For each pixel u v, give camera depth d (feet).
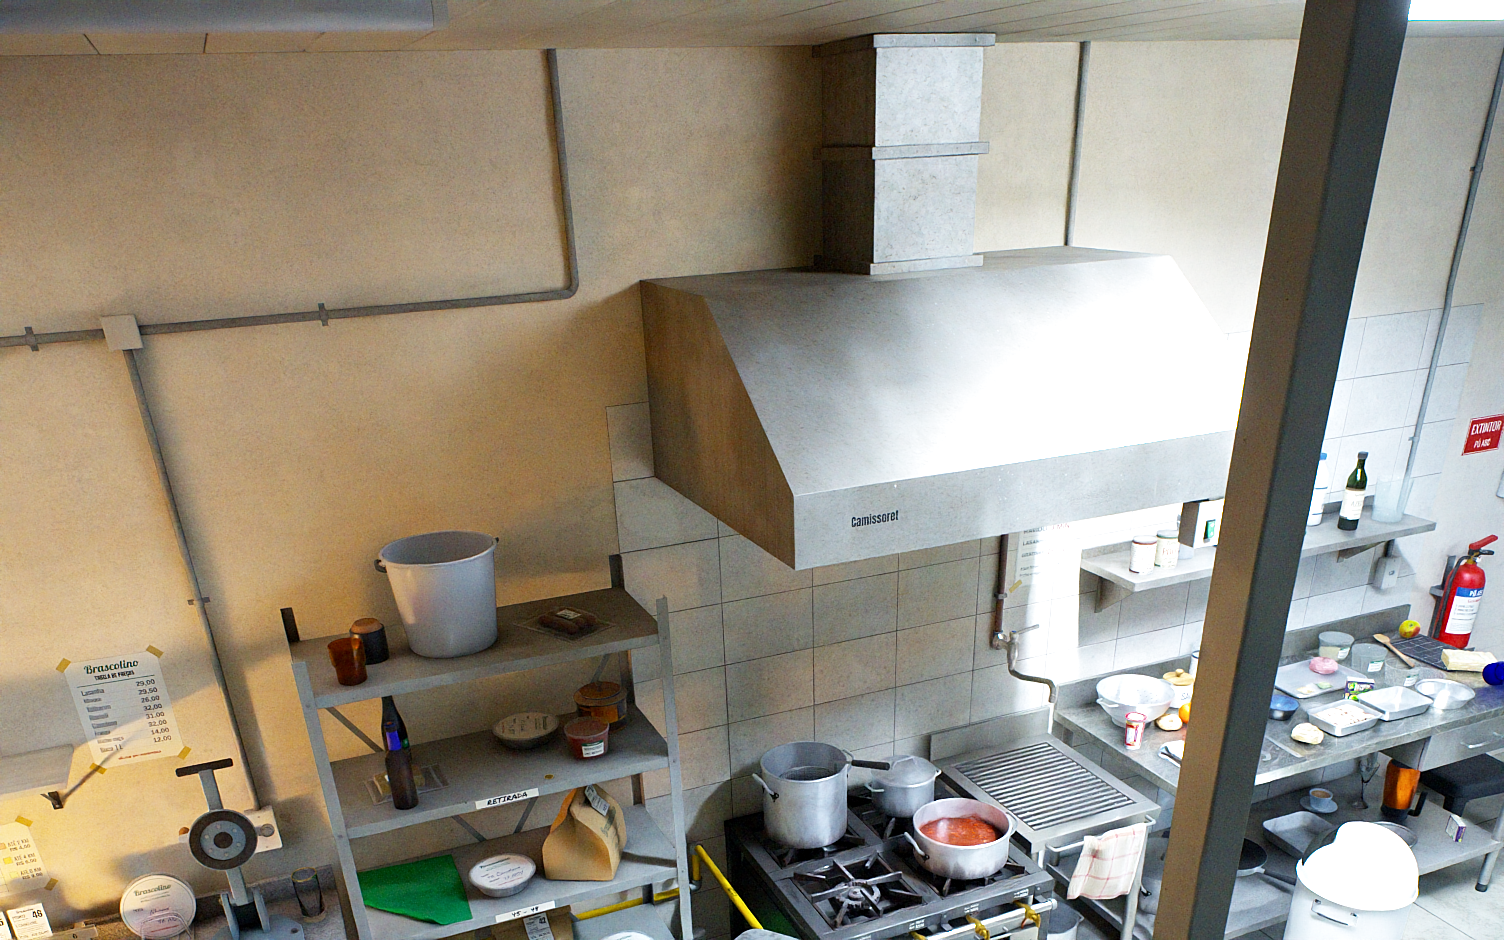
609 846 10.430
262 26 4.467
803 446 8.063
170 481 9.047
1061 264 9.574
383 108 8.524
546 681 11.038
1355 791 15.961
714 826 12.528
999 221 10.796
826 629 11.986
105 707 9.584
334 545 9.737
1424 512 14.739
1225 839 3.245
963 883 11.489
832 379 8.411
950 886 11.613
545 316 9.597
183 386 8.800
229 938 10.030
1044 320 9.188
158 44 7.280
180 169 8.210
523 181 9.096
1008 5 7.083
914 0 6.602
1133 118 10.870
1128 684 13.562
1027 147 10.588
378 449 9.542
